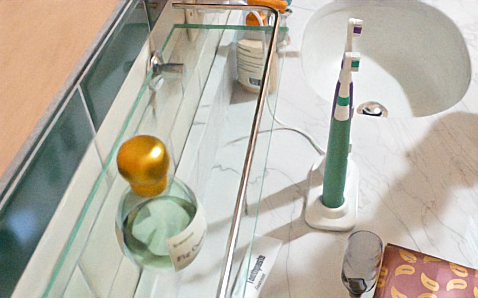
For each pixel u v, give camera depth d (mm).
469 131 780
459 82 980
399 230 654
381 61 1187
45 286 336
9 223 285
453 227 652
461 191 695
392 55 1181
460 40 986
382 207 683
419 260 617
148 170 263
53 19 340
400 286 593
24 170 300
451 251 627
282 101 858
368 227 660
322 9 1096
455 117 805
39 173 314
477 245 630
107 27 413
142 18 472
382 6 1130
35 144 316
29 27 313
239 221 319
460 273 601
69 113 347
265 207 694
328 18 1128
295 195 706
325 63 1173
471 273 600
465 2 1066
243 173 348
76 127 358
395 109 1080
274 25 487
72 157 356
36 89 326
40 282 329
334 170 607
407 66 1161
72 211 368
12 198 288
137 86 480
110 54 407
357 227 661
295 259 631
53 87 347
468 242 633
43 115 334
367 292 593
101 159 416
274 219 678
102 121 401
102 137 410
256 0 763
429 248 632
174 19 582
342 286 600
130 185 281
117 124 439
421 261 616
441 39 1068
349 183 701
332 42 1169
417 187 704
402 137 779
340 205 658
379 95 1117
